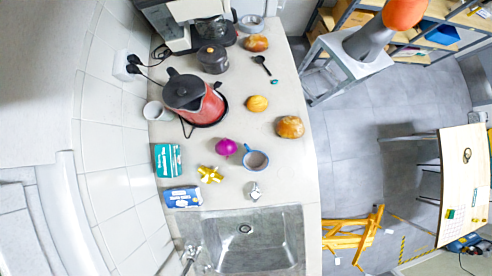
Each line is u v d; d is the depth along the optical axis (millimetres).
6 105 147
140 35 541
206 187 591
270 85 615
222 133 604
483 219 733
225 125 605
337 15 1004
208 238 612
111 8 354
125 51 406
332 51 796
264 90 614
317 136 1517
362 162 1502
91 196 292
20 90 167
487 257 904
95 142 338
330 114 1530
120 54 404
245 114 608
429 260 1312
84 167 293
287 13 1212
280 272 565
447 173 767
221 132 604
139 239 398
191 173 594
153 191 558
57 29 214
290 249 672
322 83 1550
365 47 682
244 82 616
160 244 487
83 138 302
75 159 272
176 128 604
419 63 1475
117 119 431
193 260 511
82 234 223
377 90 1550
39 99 202
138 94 551
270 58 623
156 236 484
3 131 143
